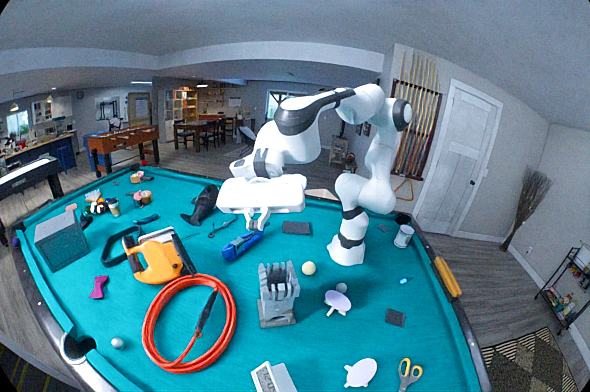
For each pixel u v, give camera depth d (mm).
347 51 2087
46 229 347
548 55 381
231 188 425
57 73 1339
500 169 1796
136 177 1176
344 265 786
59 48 709
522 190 1697
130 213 858
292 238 922
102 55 1392
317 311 567
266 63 2593
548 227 1249
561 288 745
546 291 863
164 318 429
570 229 843
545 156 1389
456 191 2095
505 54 759
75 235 458
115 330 318
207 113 6847
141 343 325
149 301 462
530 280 1295
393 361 389
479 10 511
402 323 512
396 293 646
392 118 580
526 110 1346
